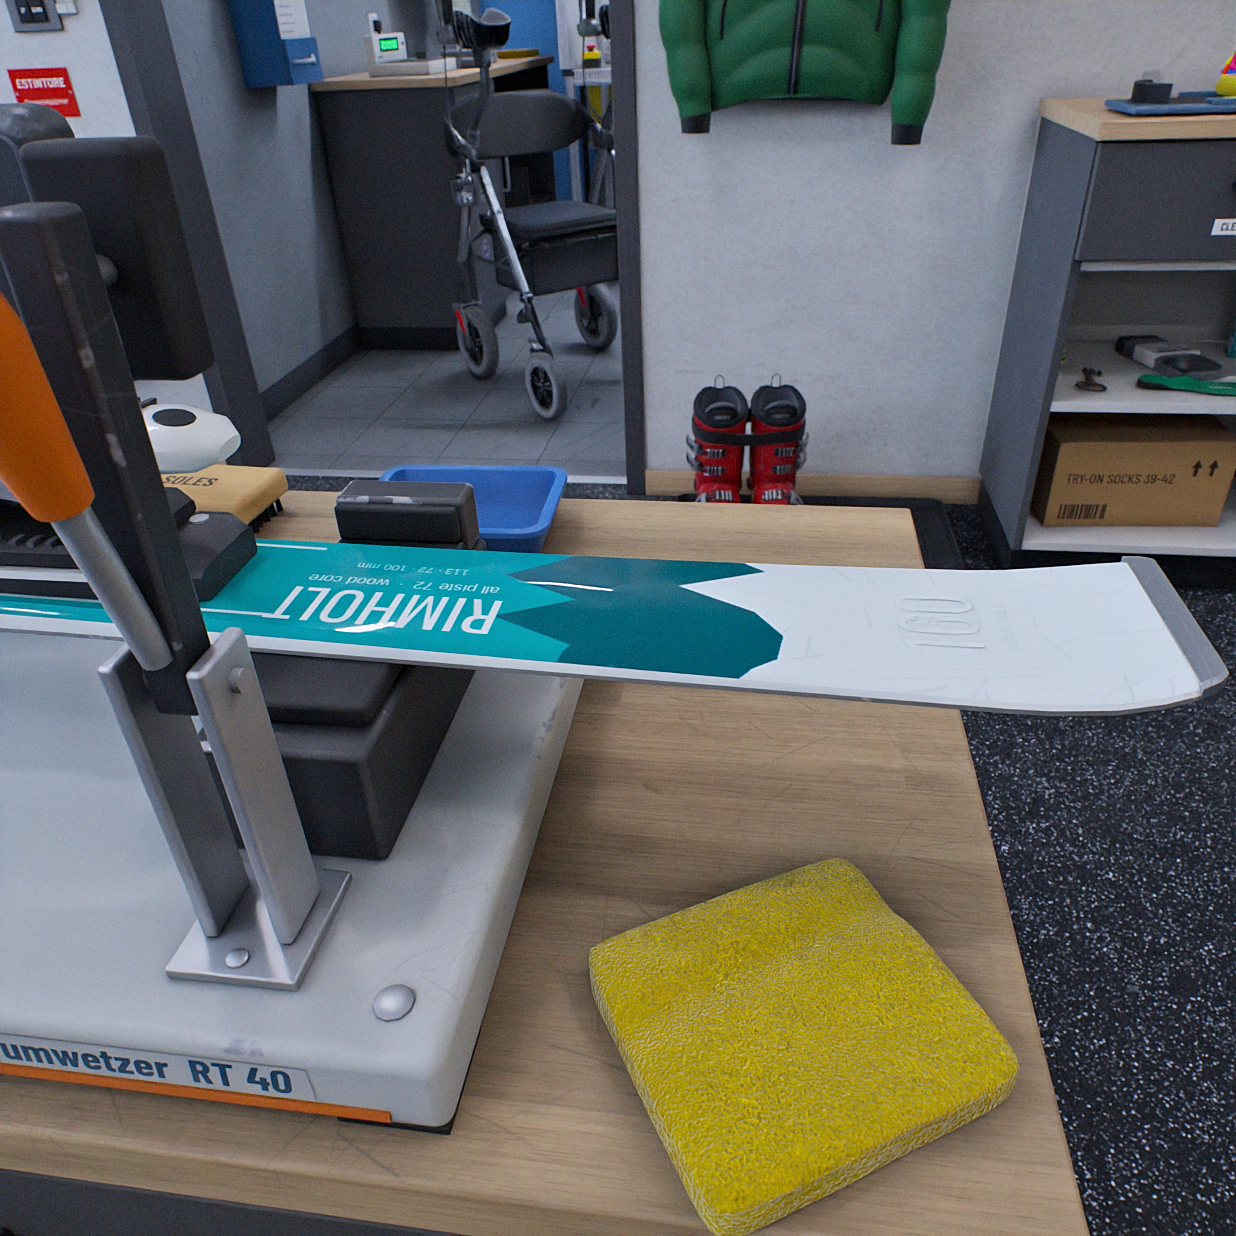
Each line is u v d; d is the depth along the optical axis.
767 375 2.300
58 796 0.409
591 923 0.391
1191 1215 0.986
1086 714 0.328
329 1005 0.317
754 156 2.050
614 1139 0.315
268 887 0.316
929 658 0.352
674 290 2.225
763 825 0.434
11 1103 0.334
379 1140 0.318
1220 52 1.836
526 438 2.873
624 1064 0.338
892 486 2.391
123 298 0.250
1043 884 1.360
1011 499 2.002
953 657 0.352
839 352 2.246
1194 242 1.612
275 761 0.313
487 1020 0.355
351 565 0.417
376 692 0.357
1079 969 1.239
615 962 0.352
